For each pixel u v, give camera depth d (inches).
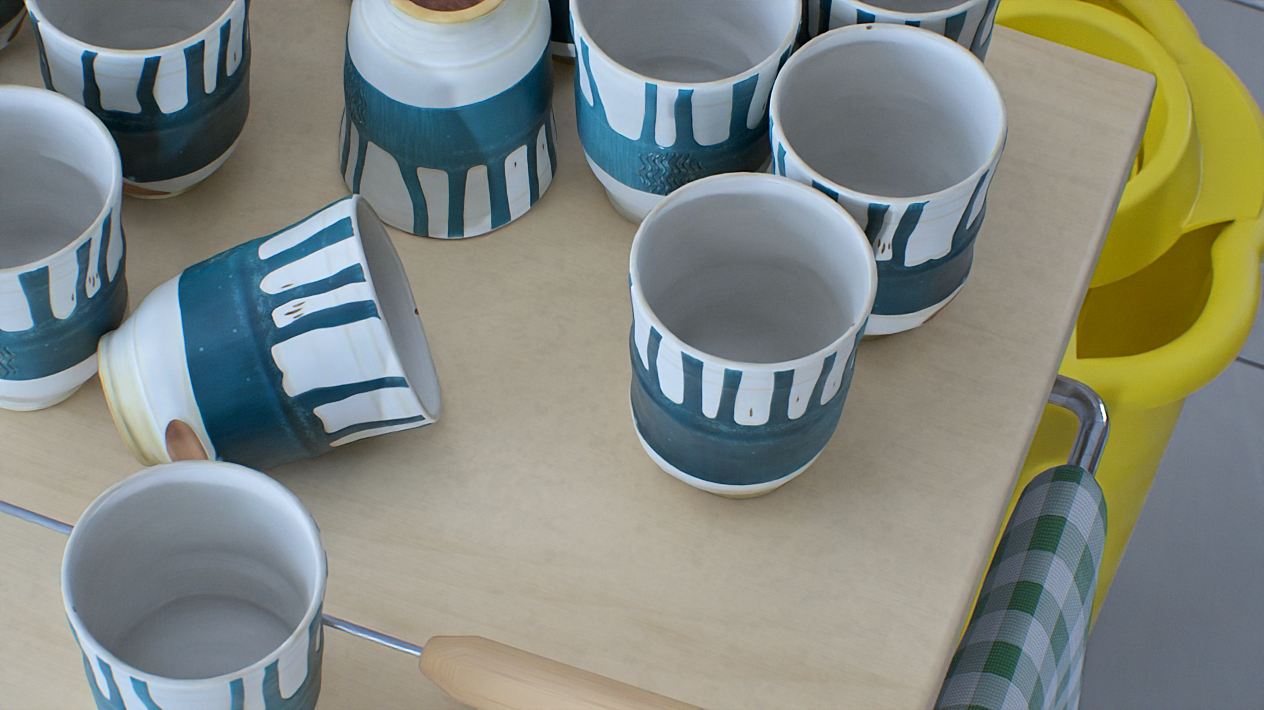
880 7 47.27
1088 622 48.36
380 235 43.21
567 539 42.73
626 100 42.96
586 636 41.86
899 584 42.51
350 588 42.15
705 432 41.07
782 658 41.77
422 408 41.38
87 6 45.19
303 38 47.79
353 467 43.28
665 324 42.95
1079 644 48.02
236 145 45.36
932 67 43.39
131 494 38.48
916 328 45.03
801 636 41.98
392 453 43.44
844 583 42.49
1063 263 45.83
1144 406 67.91
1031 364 44.74
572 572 42.43
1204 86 72.39
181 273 42.15
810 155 44.53
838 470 43.56
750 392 40.15
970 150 43.56
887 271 42.61
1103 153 47.08
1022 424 44.14
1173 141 69.16
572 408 44.00
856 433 43.93
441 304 44.96
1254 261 69.64
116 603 39.52
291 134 46.68
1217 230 72.60
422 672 40.41
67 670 41.22
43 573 42.08
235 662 40.80
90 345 42.31
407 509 42.92
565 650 41.72
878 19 43.37
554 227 45.85
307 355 40.81
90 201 42.98
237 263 41.46
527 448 43.58
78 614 37.65
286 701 38.17
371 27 43.55
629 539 42.77
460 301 45.00
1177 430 87.63
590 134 44.39
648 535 42.82
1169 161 68.85
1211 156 71.16
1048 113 47.49
